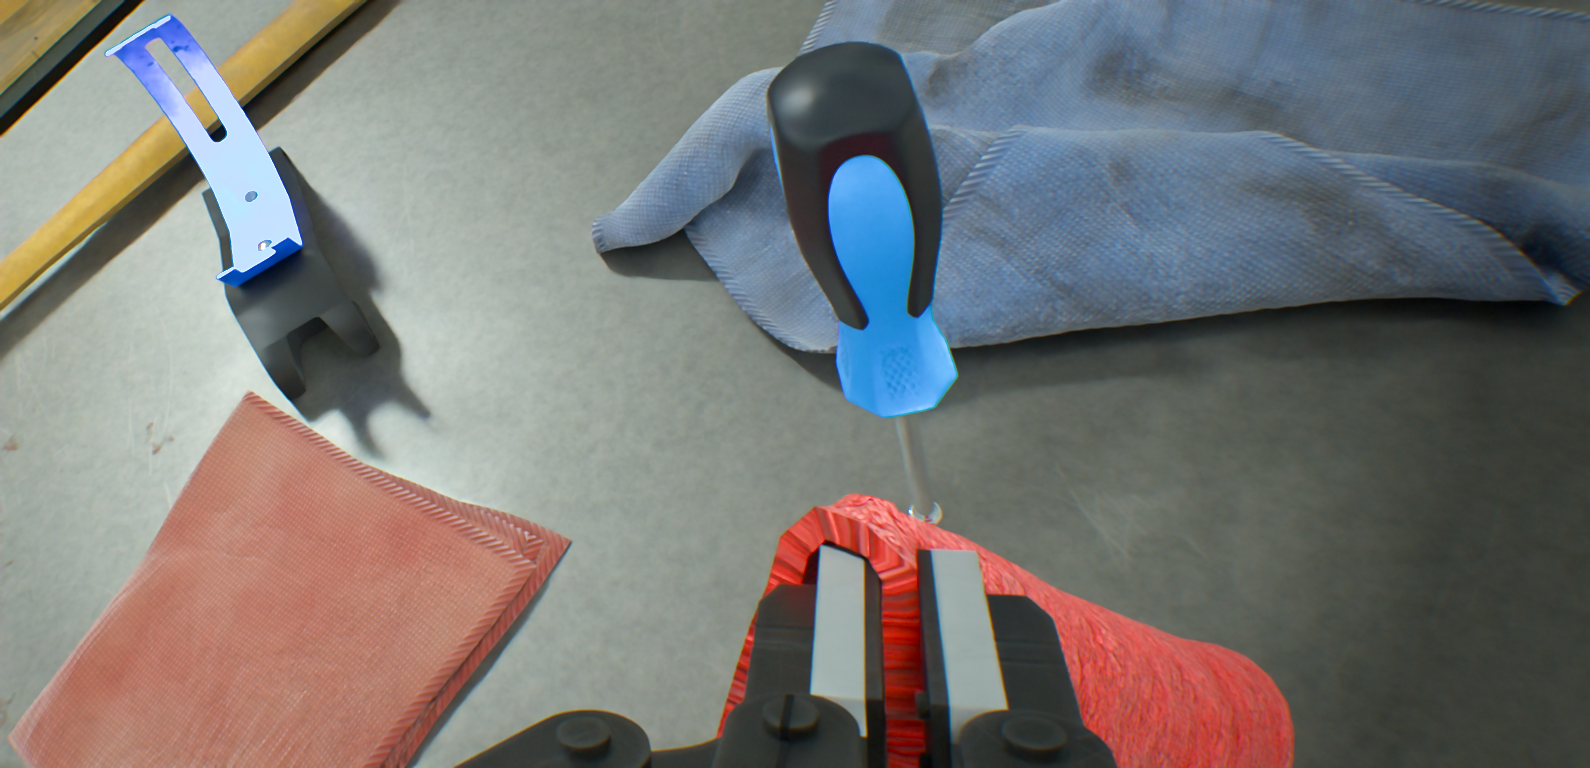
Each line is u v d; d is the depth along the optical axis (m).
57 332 0.670
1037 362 0.447
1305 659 0.360
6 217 0.757
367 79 0.704
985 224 0.450
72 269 0.699
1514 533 0.359
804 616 0.143
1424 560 0.364
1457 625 0.351
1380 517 0.375
